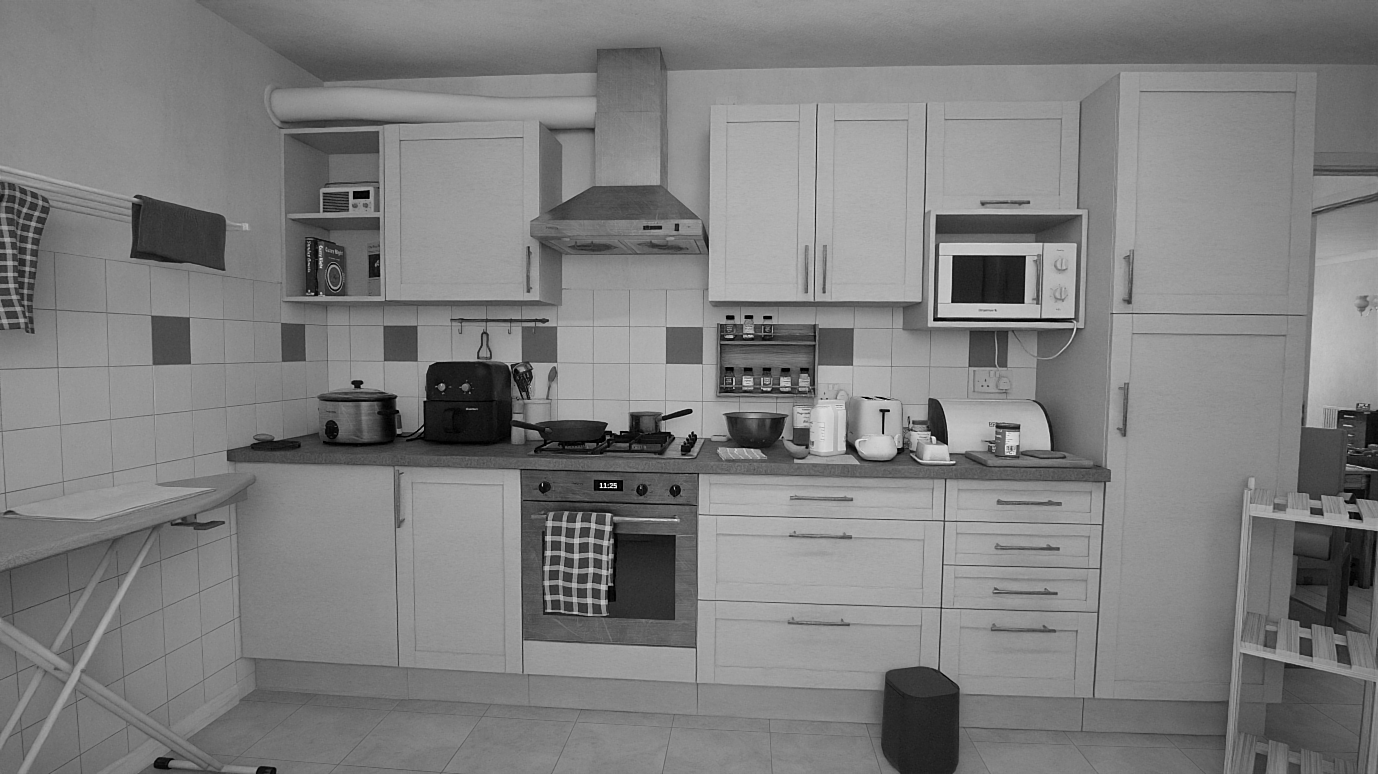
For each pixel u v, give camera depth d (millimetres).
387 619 2441
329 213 2680
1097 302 2281
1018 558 2250
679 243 2575
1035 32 2431
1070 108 2404
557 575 2315
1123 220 2165
